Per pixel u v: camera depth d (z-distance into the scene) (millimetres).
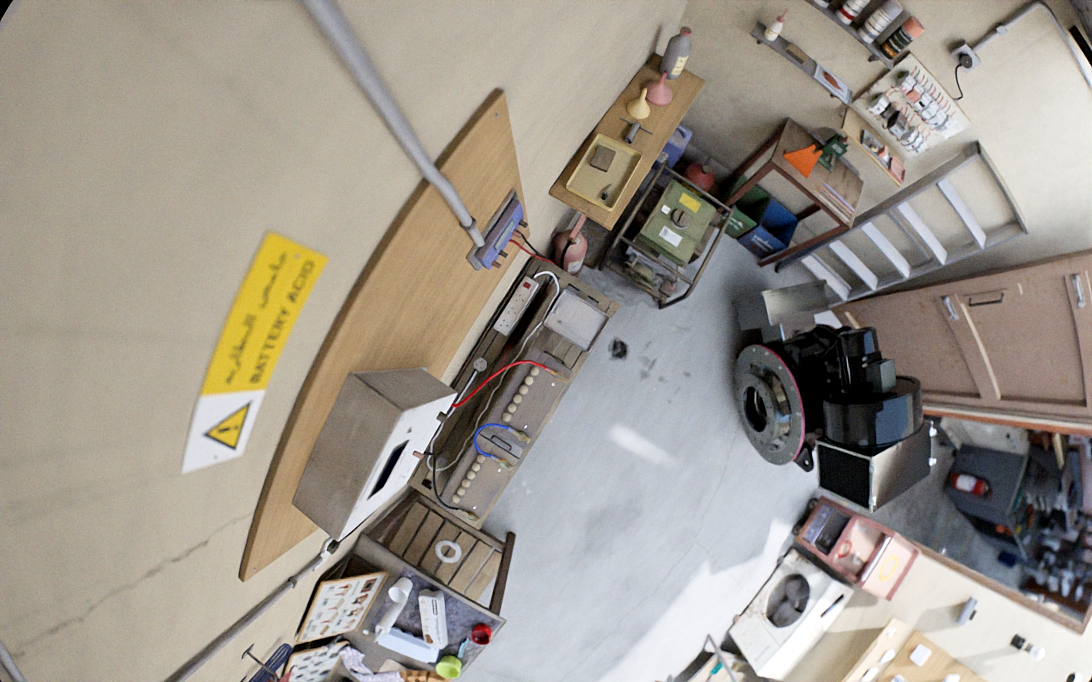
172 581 271
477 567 1837
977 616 650
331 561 1053
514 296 1429
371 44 239
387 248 468
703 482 2067
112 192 106
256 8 123
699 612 2046
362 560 1243
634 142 1119
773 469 2068
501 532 2061
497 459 1248
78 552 112
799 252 1866
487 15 335
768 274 2095
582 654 2040
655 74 1126
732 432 2074
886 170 974
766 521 2060
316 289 393
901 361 1781
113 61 57
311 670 1087
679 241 1614
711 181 1889
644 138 1120
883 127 901
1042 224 518
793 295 1628
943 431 1851
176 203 163
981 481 1588
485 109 472
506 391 1271
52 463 94
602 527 2062
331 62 217
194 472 292
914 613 1040
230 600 445
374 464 550
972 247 910
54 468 95
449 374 1326
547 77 591
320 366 464
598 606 2049
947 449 2065
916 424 883
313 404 488
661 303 2048
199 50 109
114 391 159
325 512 548
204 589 353
